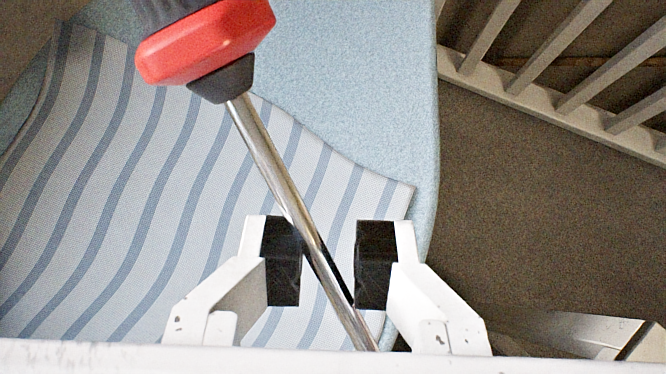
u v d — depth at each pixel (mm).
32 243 426
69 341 97
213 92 115
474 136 1353
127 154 439
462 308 114
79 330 413
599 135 1318
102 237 426
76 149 440
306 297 418
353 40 459
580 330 582
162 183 435
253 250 127
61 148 440
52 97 448
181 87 450
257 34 110
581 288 1282
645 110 1154
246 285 122
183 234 427
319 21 463
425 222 430
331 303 137
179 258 423
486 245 1302
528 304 1275
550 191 1327
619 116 1261
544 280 1286
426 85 452
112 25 462
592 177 1333
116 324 414
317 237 131
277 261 126
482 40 1161
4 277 421
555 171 1336
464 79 1345
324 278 134
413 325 125
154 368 91
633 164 1340
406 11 464
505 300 1277
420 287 119
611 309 1273
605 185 1329
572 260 1295
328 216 430
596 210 1318
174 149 440
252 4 109
